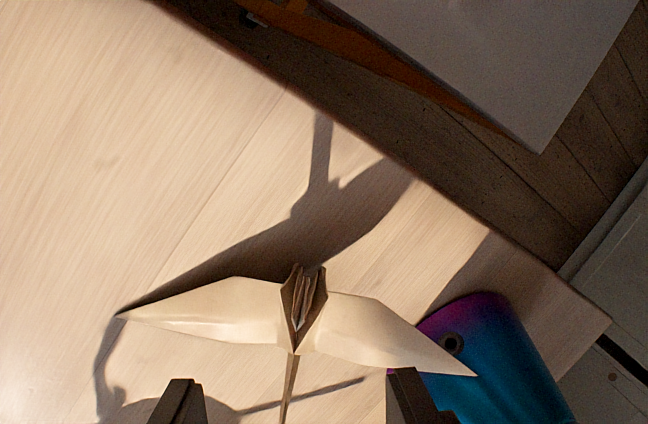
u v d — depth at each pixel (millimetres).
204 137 155
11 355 166
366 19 214
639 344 1412
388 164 192
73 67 127
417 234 220
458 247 238
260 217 180
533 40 260
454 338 242
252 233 183
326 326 184
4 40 115
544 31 260
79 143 139
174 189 160
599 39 281
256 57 899
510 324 253
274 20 675
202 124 153
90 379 188
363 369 260
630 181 1686
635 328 1449
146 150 149
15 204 140
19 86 123
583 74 291
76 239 154
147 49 133
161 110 145
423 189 207
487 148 1287
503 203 1425
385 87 1048
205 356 207
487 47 250
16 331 162
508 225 1493
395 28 223
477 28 241
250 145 163
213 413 230
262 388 234
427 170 1227
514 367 230
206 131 154
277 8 667
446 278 247
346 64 982
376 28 219
